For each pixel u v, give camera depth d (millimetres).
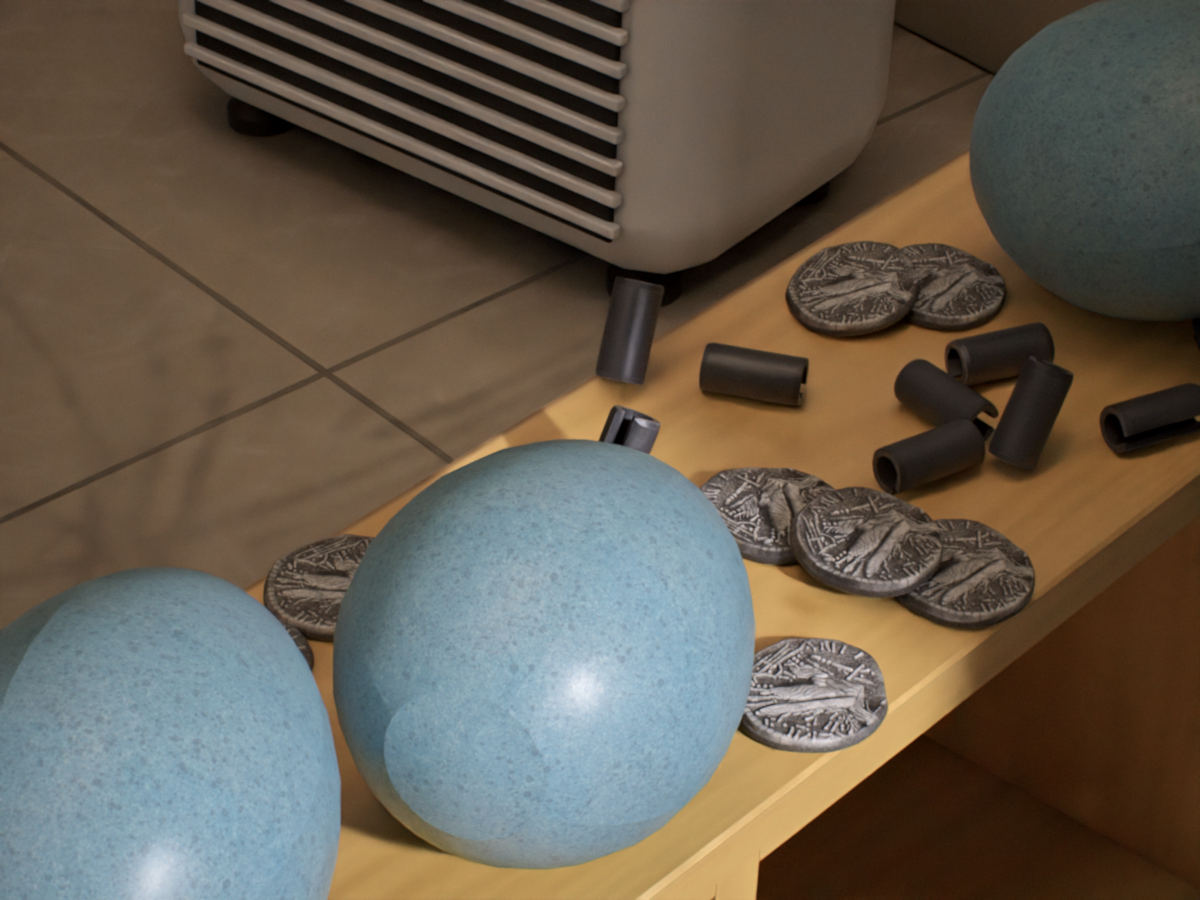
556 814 434
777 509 532
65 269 991
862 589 513
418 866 465
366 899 459
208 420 928
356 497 900
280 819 409
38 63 1096
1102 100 550
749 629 457
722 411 561
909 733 506
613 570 436
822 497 530
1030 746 664
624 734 432
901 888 646
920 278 592
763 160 959
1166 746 637
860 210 1034
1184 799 640
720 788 481
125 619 417
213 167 1043
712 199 949
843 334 579
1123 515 540
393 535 449
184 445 918
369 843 469
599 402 562
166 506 894
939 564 519
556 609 431
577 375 953
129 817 396
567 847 441
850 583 514
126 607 420
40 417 927
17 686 407
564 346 965
